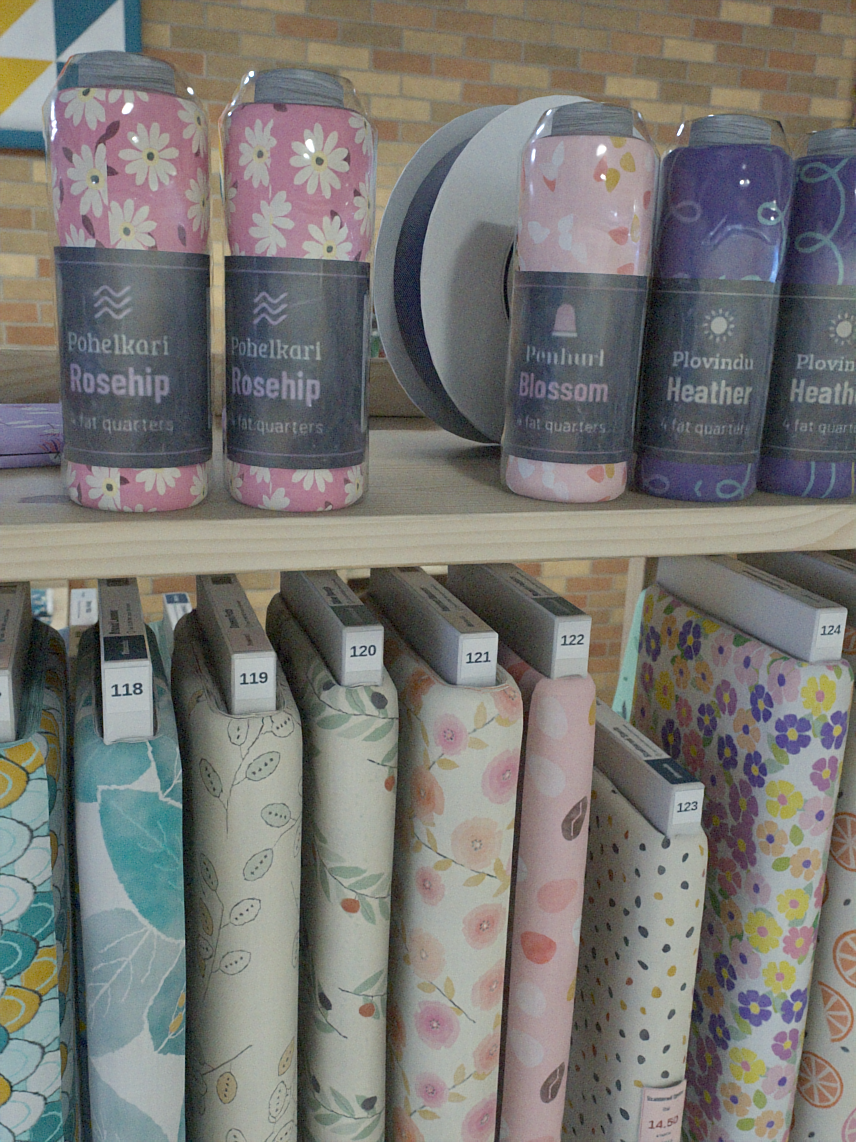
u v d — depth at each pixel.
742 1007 0.637
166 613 0.854
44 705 0.480
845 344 0.435
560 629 0.530
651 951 0.592
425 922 0.539
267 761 0.482
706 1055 0.672
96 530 0.354
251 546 0.372
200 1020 0.529
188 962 0.555
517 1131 0.598
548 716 0.534
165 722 0.473
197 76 3.212
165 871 0.463
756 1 3.680
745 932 0.630
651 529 0.419
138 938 0.464
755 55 3.729
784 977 0.623
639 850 0.589
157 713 0.478
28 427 0.481
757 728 0.609
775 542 0.438
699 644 0.660
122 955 0.464
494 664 0.513
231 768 0.478
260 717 0.484
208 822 0.492
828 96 3.852
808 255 0.432
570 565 4.027
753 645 0.617
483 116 0.520
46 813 0.450
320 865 0.527
